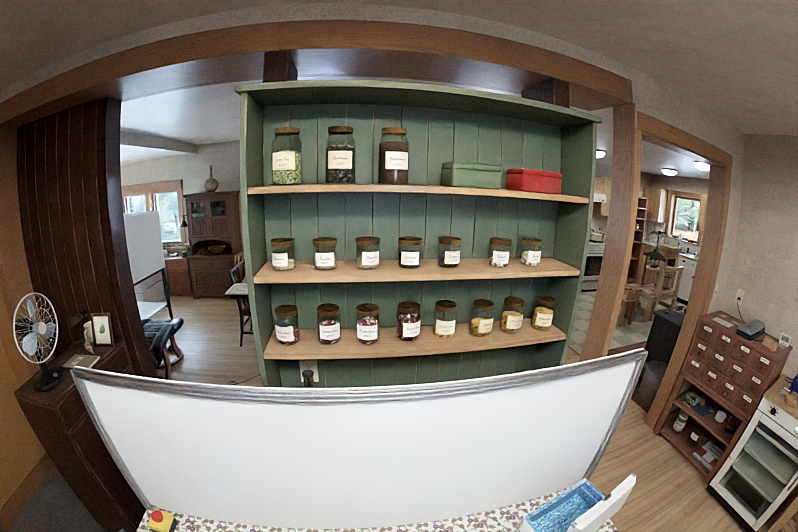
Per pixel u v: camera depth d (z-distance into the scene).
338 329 1.036
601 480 1.495
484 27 0.962
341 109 0.963
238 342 3.382
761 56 0.435
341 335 1.110
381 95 0.858
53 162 1.003
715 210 1.376
